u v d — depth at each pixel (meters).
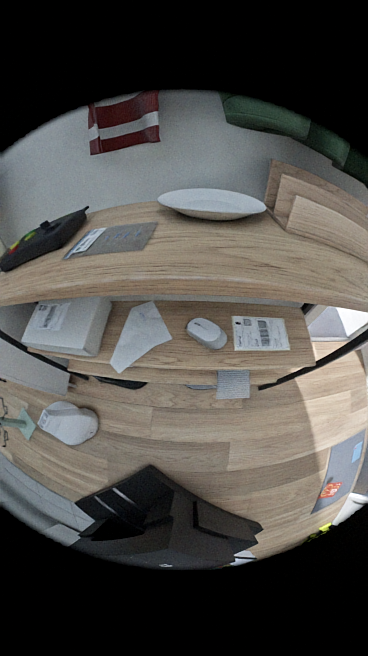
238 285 0.120
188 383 0.640
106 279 0.122
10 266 0.153
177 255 0.131
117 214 0.200
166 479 0.547
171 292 0.133
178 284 0.124
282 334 0.428
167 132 0.097
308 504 0.302
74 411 0.602
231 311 0.474
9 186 0.094
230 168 0.163
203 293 0.132
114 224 0.178
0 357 0.352
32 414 0.722
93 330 0.401
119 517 0.339
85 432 0.618
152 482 0.498
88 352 0.397
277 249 0.137
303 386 0.782
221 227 0.157
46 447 0.613
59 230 0.144
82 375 0.803
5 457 0.446
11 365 0.404
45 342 0.364
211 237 0.145
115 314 0.486
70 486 0.480
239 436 0.688
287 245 0.142
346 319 0.911
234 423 0.726
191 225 0.160
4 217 0.169
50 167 0.110
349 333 0.877
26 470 0.454
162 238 0.147
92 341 0.397
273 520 0.296
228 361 0.403
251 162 0.142
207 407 0.779
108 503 0.396
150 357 0.417
